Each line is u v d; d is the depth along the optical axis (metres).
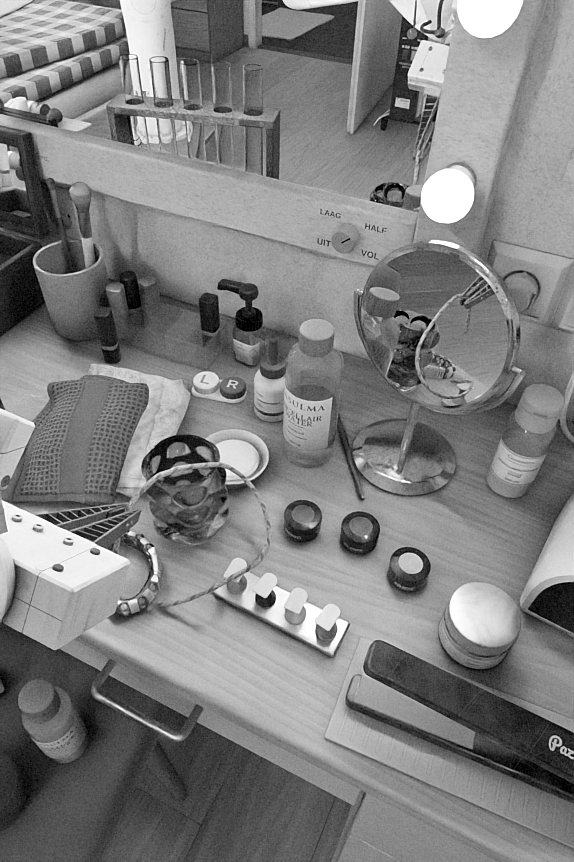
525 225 0.621
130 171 0.735
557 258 0.623
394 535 0.621
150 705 0.801
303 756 0.493
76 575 0.334
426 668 0.453
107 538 0.430
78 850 0.693
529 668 0.531
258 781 1.149
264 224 0.701
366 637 0.548
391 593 0.577
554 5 0.500
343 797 0.564
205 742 1.193
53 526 0.383
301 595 0.538
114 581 0.361
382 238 0.649
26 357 0.797
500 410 0.746
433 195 0.539
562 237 0.613
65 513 0.441
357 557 0.603
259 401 0.708
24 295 0.837
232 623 0.554
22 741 0.766
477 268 0.509
